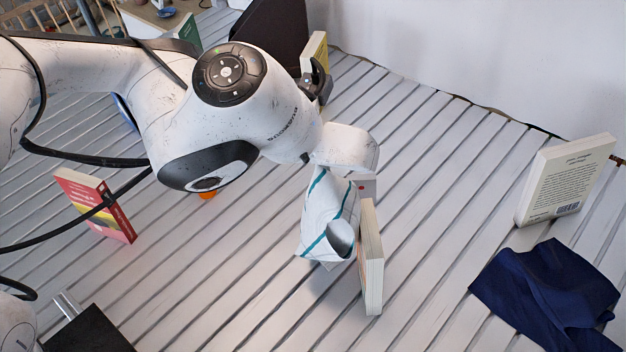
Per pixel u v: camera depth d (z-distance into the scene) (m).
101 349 0.859
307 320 0.902
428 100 1.338
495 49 1.153
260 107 0.437
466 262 0.957
